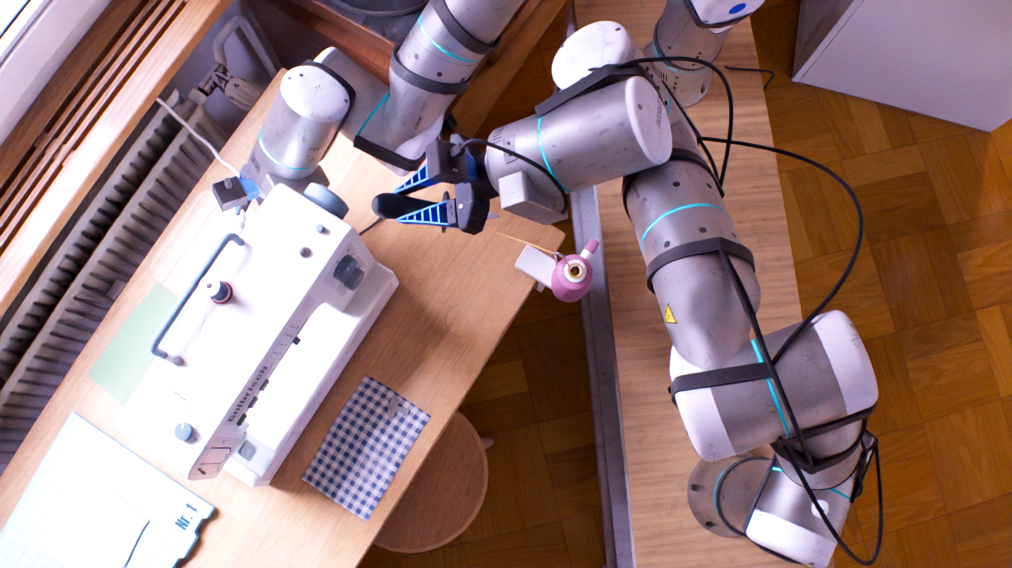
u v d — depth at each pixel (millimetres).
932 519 1955
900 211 2127
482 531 1959
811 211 2127
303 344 1227
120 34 1271
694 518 1408
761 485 1084
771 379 710
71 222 1468
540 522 1963
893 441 1998
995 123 2117
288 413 1205
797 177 2147
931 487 1972
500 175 891
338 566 1239
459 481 1539
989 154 2163
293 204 1057
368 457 1274
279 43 1656
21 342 1411
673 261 803
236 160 1379
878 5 1766
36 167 1211
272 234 1049
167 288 1332
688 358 769
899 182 2144
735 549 1396
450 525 1521
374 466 1271
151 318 1321
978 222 2120
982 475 1976
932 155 2161
